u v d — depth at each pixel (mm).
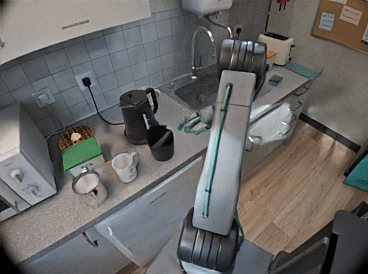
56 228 640
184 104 1146
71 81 947
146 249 1117
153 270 512
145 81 1227
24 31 483
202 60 1437
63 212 686
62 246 697
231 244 360
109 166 840
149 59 1162
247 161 1516
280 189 1690
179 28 1174
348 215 277
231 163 368
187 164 876
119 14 628
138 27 1016
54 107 957
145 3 661
